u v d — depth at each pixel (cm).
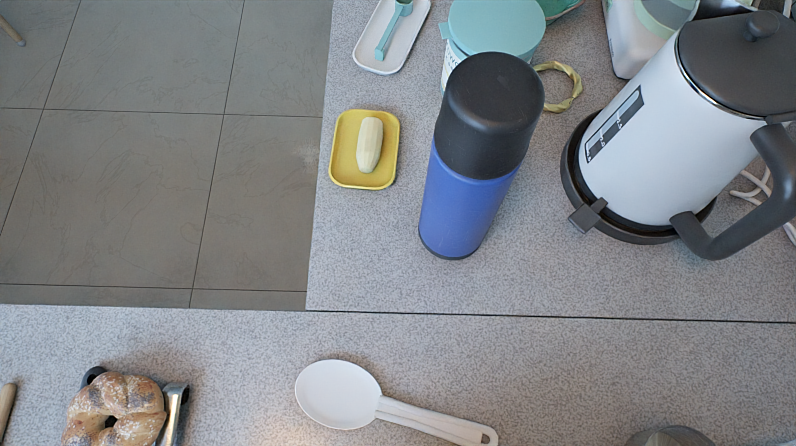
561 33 70.1
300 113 168.4
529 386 52.1
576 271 56.9
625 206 54.4
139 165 159.8
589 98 66.0
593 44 69.4
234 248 149.9
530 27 54.3
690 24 42.5
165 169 159.4
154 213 153.7
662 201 51.5
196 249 149.5
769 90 39.6
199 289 145.0
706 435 50.6
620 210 55.4
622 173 51.8
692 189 49.0
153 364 52.2
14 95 168.9
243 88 171.8
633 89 48.5
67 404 50.6
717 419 51.2
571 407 51.4
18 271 145.9
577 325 54.6
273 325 54.0
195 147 162.7
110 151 161.5
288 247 150.3
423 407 51.1
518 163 38.4
